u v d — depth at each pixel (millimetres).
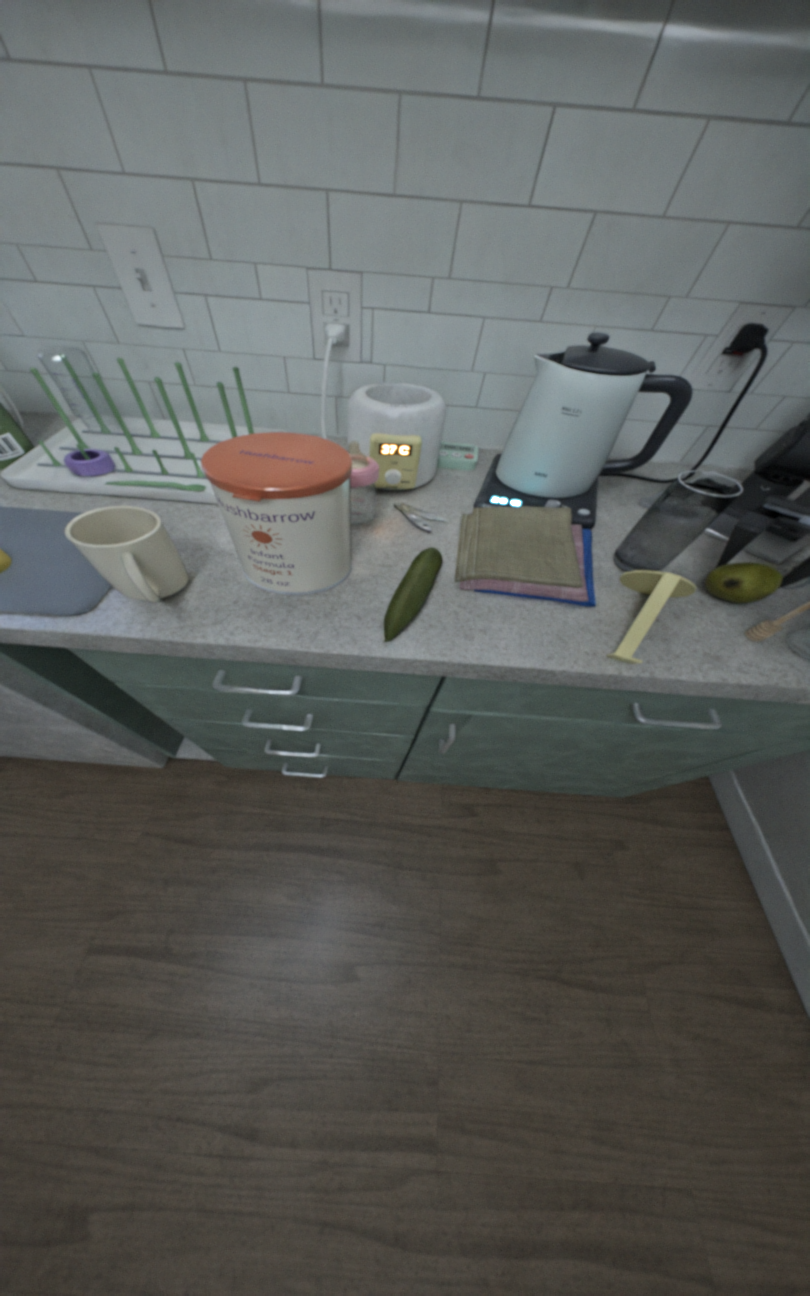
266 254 525
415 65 395
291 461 370
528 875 1071
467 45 383
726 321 556
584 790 1063
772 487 571
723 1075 850
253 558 430
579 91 402
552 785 1041
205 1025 858
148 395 699
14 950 919
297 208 486
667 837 1151
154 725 985
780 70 384
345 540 444
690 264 507
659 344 584
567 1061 851
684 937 1001
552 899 1038
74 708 747
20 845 1054
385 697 577
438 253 514
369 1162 752
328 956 942
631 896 1052
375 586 492
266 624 443
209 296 569
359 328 590
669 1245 711
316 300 564
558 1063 849
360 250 516
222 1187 726
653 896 1055
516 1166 758
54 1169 729
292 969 923
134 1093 792
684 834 1158
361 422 546
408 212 483
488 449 742
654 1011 909
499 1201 732
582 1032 881
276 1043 846
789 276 511
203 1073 813
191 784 1176
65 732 815
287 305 572
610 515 621
